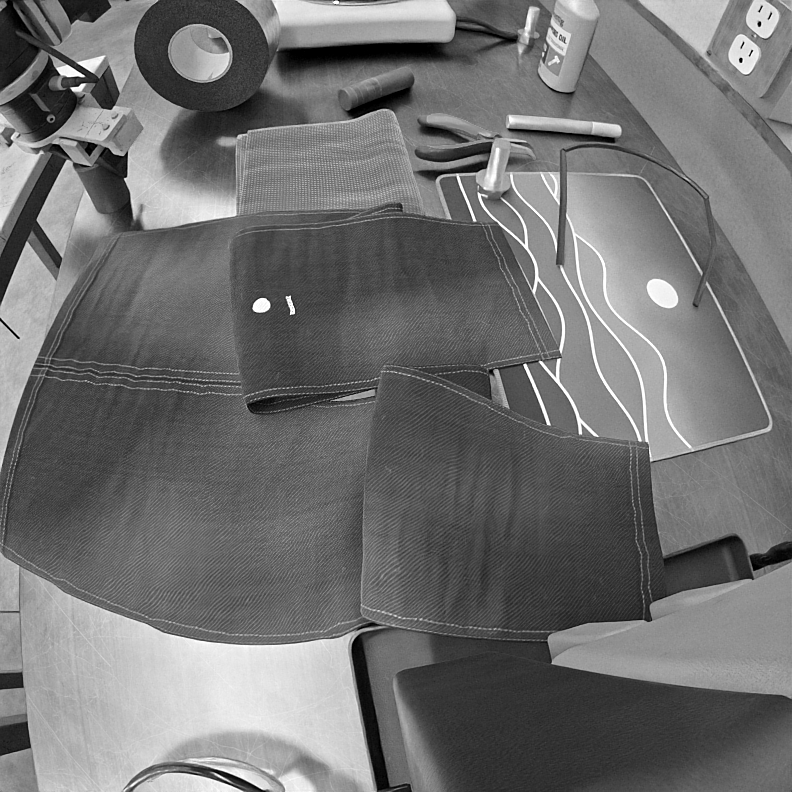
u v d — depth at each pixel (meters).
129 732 0.229
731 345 0.376
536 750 0.058
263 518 0.289
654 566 0.271
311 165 0.427
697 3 0.374
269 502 0.293
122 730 0.229
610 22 0.531
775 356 0.380
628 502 0.304
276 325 0.320
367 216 0.370
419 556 0.258
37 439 0.296
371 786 0.231
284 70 0.516
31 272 1.452
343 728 0.245
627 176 0.461
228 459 0.303
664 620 0.146
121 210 0.402
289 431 0.314
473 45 0.572
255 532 0.285
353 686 0.256
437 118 0.459
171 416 0.312
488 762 0.057
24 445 0.294
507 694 0.101
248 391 0.299
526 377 0.347
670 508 0.314
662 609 0.205
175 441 0.305
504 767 0.054
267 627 0.264
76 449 0.296
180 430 0.308
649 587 0.262
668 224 0.434
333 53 0.539
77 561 0.267
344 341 0.331
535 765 0.052
